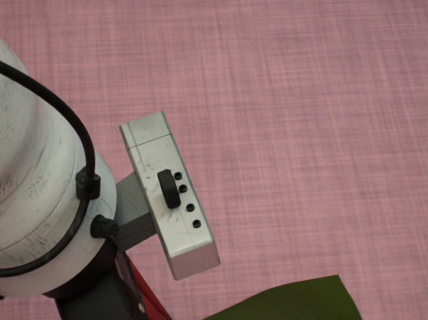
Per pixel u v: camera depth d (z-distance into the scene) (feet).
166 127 2.173
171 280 3.034
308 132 3.343
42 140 1.844
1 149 1.745
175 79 3.437
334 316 2.985
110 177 2.035
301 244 3.118
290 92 3.428
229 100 3.399
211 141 3.308
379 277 3.068
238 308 2.883
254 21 3.589
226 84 3.435
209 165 3.258
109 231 1.948
